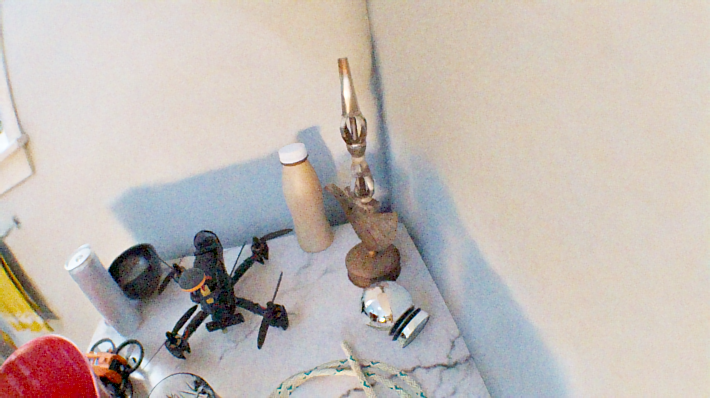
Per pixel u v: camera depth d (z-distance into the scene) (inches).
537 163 5.90
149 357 13.53
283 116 19.14
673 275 2.36
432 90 10.87
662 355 2.30
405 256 18.24
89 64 14.26
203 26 15.21
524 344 7.29
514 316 7.86
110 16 13.06
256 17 15.60
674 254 2.36
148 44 14.89
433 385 10.96
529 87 5.45
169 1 13.80
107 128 16.92
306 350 13.64
